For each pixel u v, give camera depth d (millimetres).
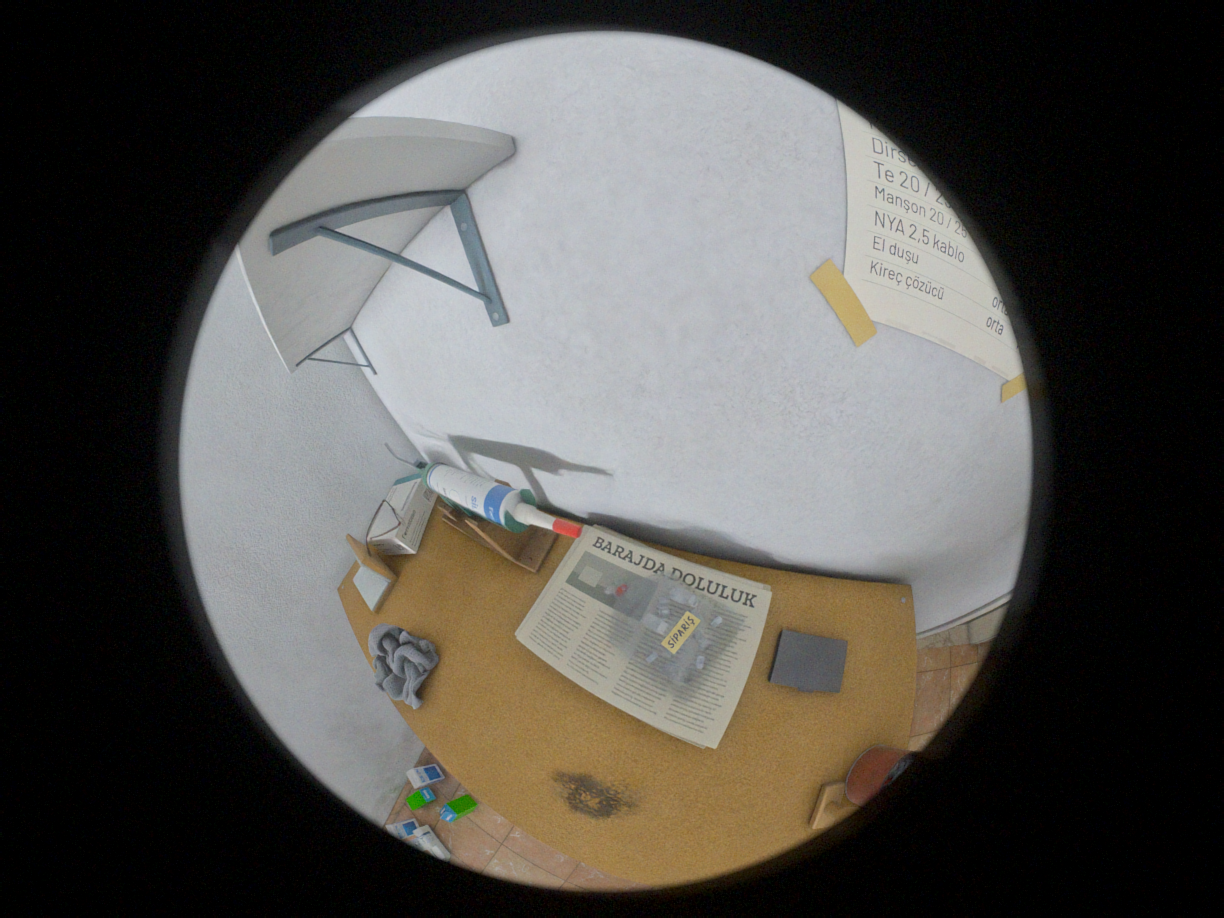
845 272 71
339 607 378
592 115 53
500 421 317
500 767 147
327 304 140
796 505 209
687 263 113
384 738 346
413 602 342
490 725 194
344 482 427
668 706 179
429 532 464
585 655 238
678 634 208
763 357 135
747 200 71
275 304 58
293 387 265
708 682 188
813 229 65
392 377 373
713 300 124
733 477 222
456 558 405
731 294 116
